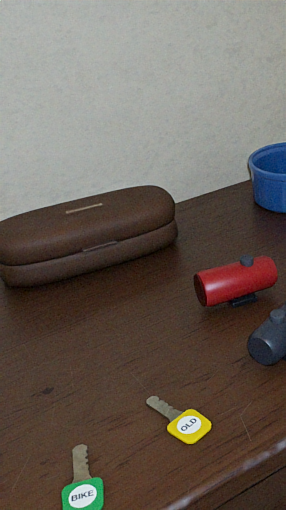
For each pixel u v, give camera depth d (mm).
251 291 524
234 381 453
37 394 452
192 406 434
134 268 589
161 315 524
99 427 422
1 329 519
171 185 716
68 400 445
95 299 548
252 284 520
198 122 704
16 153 607
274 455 401
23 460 403
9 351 495
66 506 370
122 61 630
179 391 447
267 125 759
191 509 375
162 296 547
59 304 545
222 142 732
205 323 512
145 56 641
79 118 628
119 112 648
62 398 447
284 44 729
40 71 591
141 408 435
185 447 404
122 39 622
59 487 384
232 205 690
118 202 591
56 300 550
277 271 573
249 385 448
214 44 679
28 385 461
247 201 697
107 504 372
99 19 603
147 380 458
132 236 584
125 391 450
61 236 551
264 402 434
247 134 748
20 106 593
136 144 672
